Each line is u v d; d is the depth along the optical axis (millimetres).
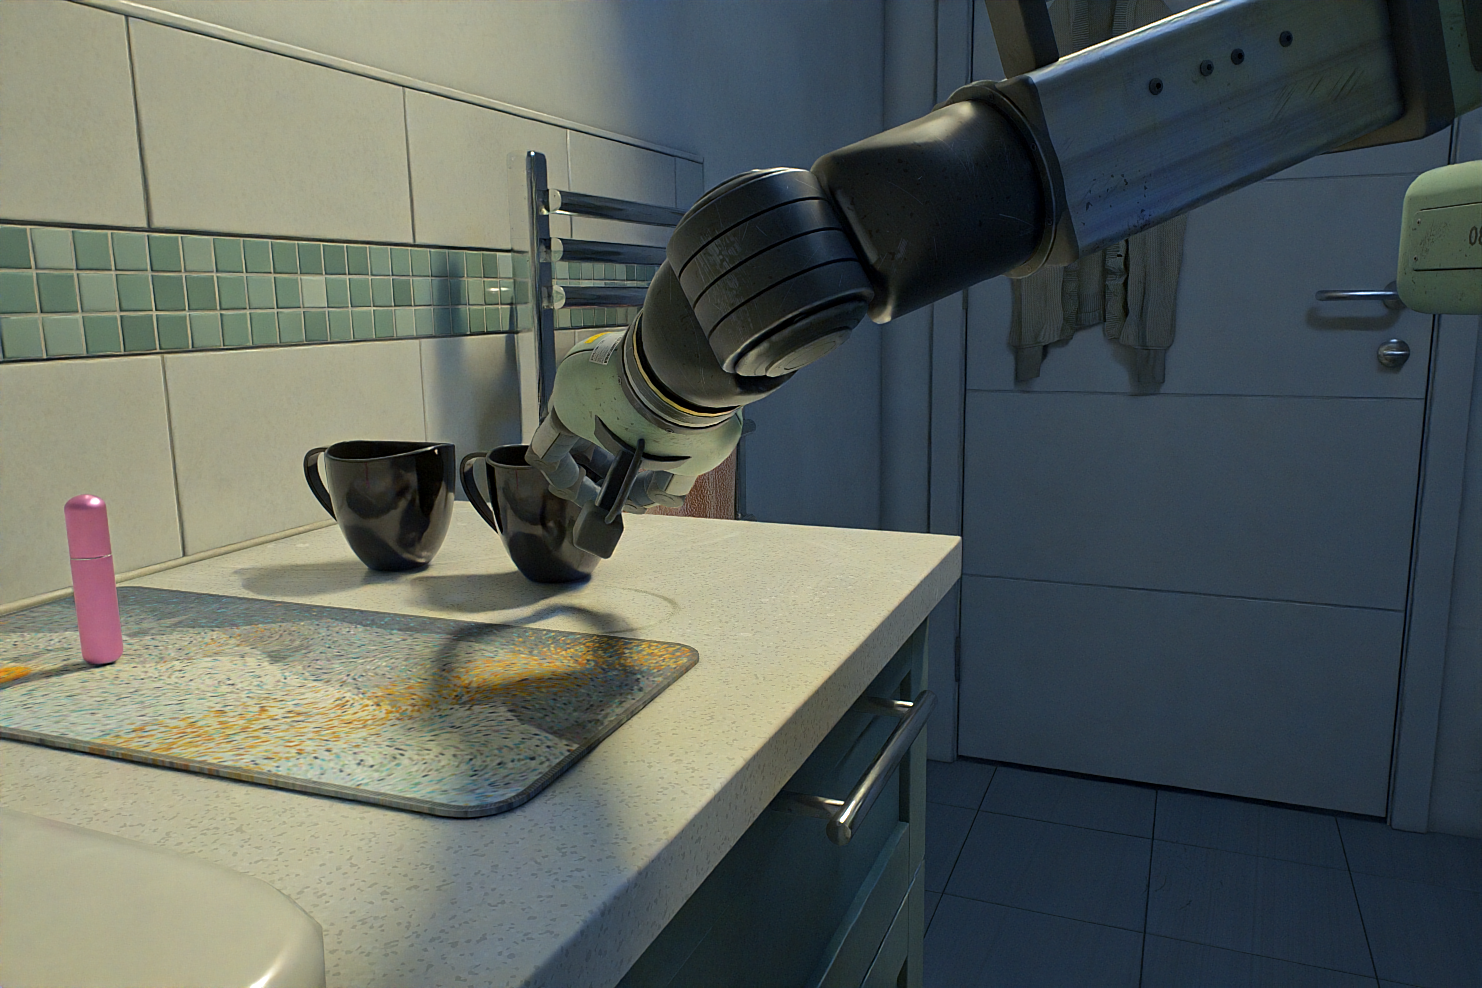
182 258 709
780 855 536
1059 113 388
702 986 453
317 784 380
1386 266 1956
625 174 1241
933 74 2197
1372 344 1985
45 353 628
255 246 762
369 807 368
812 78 1833
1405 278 677
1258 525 2109
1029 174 390
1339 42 425
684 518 846
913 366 2312
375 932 295
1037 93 384
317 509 830
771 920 529
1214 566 2152
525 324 968
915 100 2219
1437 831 2077
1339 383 2016
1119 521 2207
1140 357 2104
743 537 776
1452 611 2006
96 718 443
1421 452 1991
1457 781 2050
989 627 2347
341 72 829
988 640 2352
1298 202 1992
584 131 1153
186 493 721
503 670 494
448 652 521
